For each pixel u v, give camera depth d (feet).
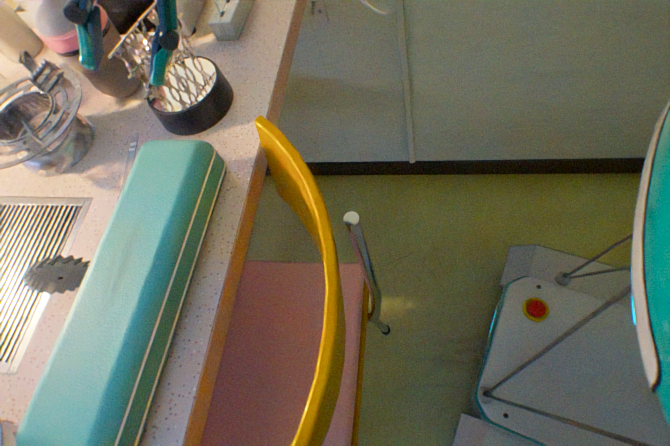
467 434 2.716
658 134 1.024
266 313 2.258
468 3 2.538
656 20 2.485
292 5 1.922
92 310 1.165
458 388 3.240
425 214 3.986
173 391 1.200
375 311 2.139
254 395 2.071
